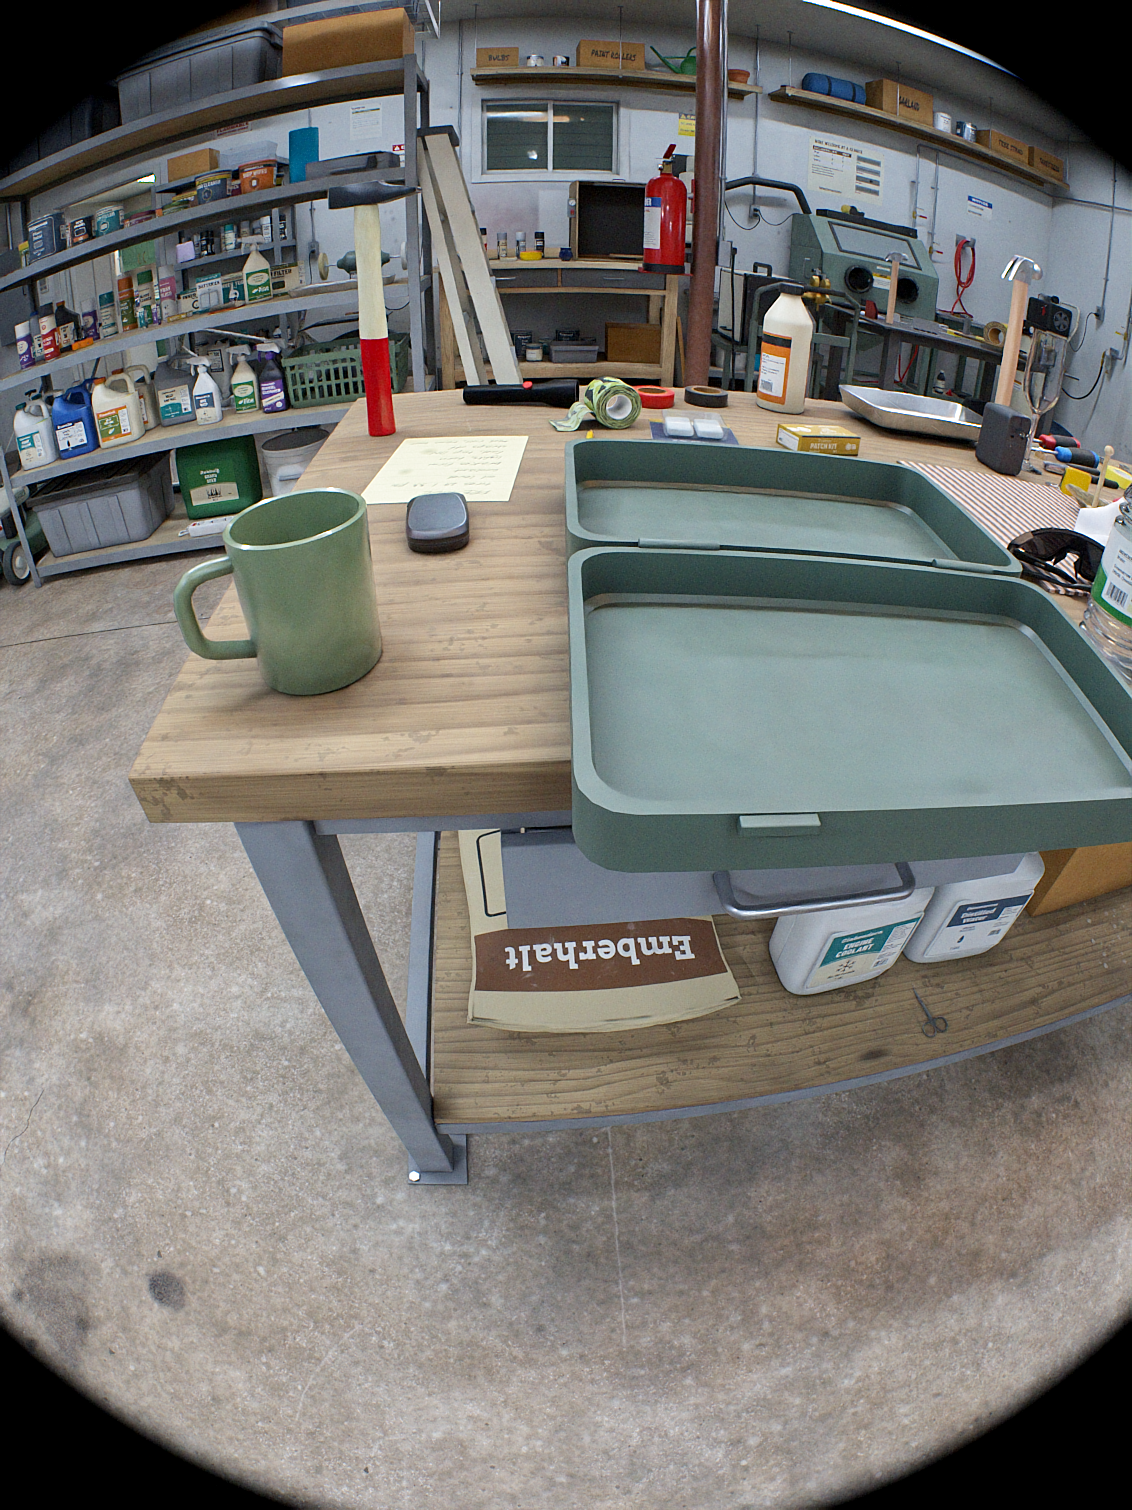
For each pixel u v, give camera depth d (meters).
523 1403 0.656
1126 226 2.768
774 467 0.606
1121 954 0.923
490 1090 0.833
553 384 0.839
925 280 3.589
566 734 0.372
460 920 1.034
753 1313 0.754
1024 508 0.679
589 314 4.323
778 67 2.990
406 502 0.608
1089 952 0.936
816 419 0.882
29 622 2.200
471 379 2.155
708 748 0.340
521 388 0.852
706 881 0.487
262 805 0.363
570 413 0.798
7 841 1.387
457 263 2.229
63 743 1.667
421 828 0.448
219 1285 0.747
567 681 0.406
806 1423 0.599
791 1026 0.896
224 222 3.518
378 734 0.371
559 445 0.732
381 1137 0.978
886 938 0.860
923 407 0.939
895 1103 1.000
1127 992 0.872
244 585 0.351
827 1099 1.020
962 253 3.884
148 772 0.347
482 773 0.360
